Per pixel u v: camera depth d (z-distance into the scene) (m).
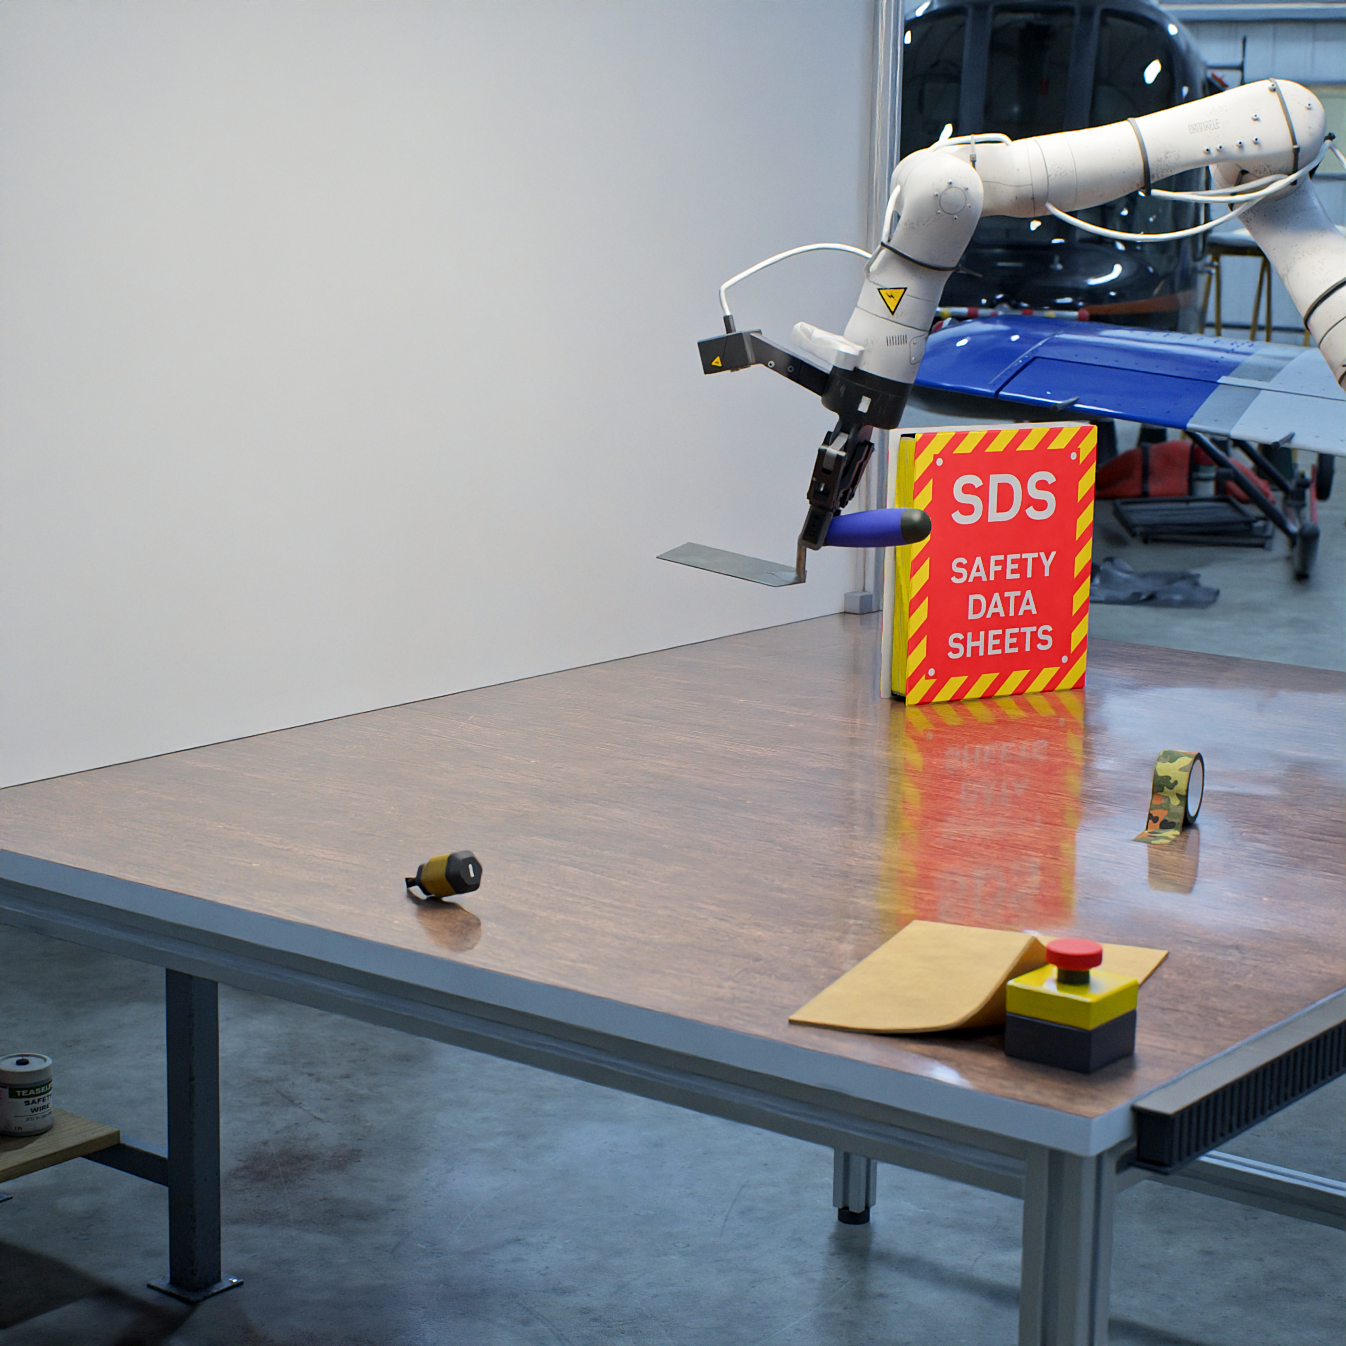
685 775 2.883
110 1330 3.637
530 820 2.680
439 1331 3.654
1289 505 11.727
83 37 2.729
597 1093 4.574
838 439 2.592
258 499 2.992
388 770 2.879
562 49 3.287
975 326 5.024
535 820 2.681
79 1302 3.722
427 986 2.242
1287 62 20.420
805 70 3.672
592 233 3.373
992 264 9.764
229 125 2.893
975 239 9.899
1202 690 3.390
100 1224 3.987
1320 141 2.584
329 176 3.015
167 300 2.856
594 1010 2.141
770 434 3.713
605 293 3.406
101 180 2.769
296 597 3.056
